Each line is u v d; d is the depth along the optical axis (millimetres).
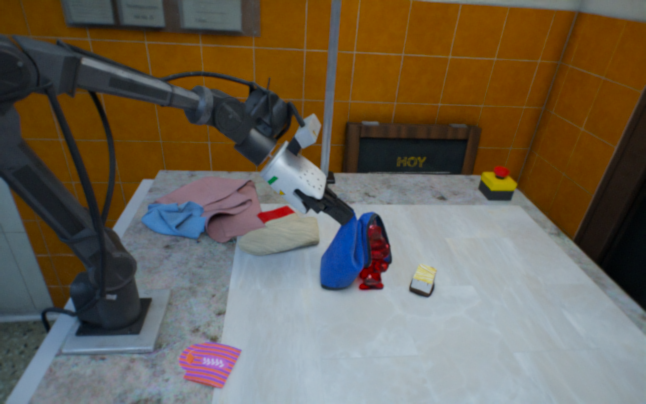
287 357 625
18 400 544
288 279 778
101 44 1129
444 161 1380
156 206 930
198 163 1343
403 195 1099
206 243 861
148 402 550
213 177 1065
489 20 1207
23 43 416
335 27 941
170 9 1103
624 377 634
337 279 743
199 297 724
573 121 1237
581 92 1205
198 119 578
